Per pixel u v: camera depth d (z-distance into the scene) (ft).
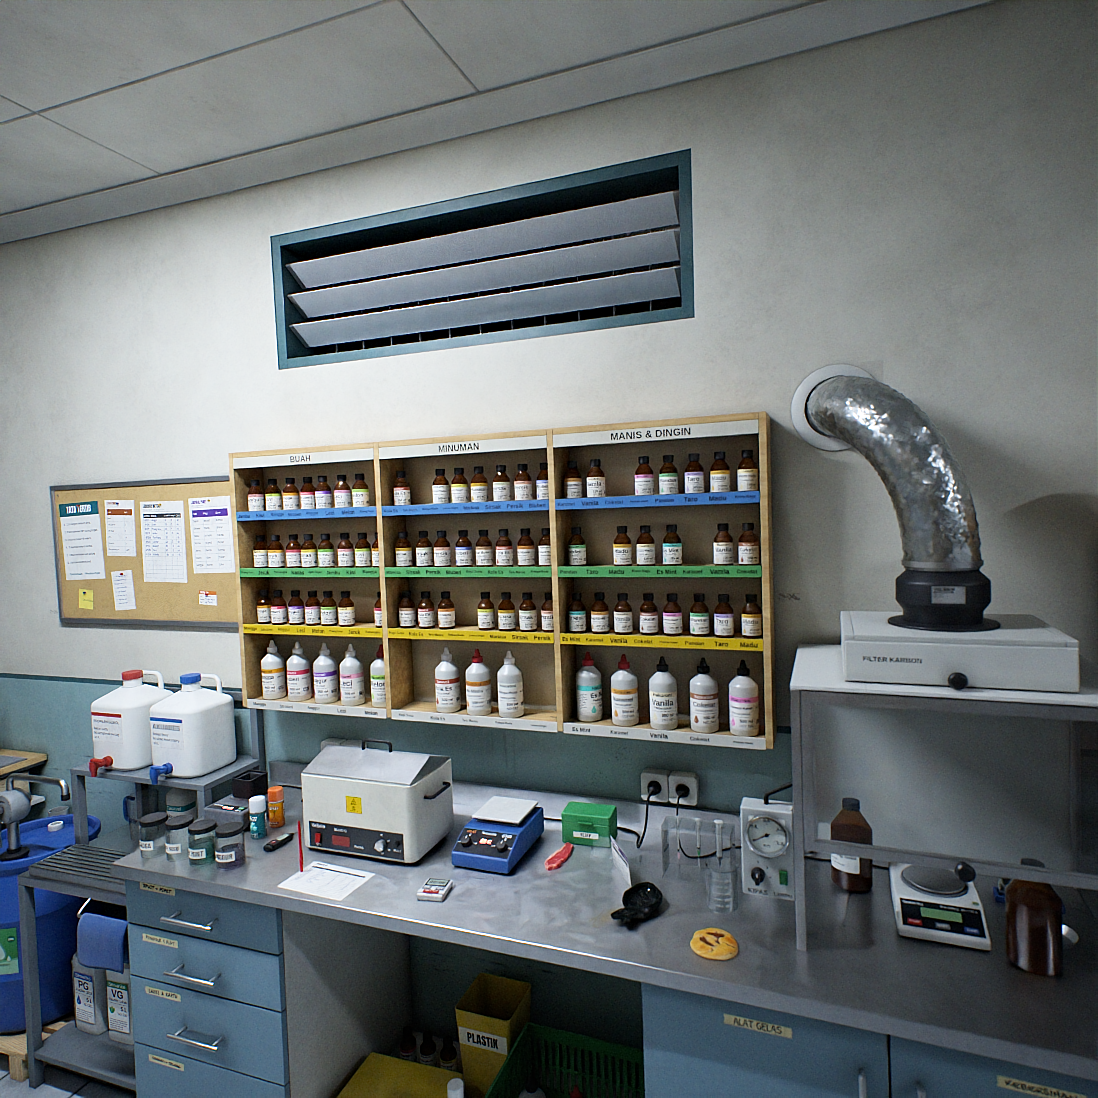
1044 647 4.441
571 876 5.978
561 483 6.658
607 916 5.385
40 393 9.401
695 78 6.278
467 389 7.246
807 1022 4.557
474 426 7.244
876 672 4.776
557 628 6.560
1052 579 5.587
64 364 9.216
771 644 5.968
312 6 5.575
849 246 5.940
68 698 9.576
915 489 4.942
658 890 5.541
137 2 5.492
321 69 6.347
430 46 6.083
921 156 5.723
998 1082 4.199
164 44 5.970
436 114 7.003
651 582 6.666
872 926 5.160
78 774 8.290
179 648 8.836
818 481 6.133
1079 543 5.513
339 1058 6.783
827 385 5.632
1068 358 5.466
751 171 6.172
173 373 8.594
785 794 6.392
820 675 5.059
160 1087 6.633
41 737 9.805
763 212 6.157
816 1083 4.561
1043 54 5.413
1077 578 5.531
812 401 5.813
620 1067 7.114
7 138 7.349
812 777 4.814
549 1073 6.823
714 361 6.375
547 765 7.191
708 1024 4.783
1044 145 5.441
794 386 6.154
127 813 8.712
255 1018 6.185
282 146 7.574
